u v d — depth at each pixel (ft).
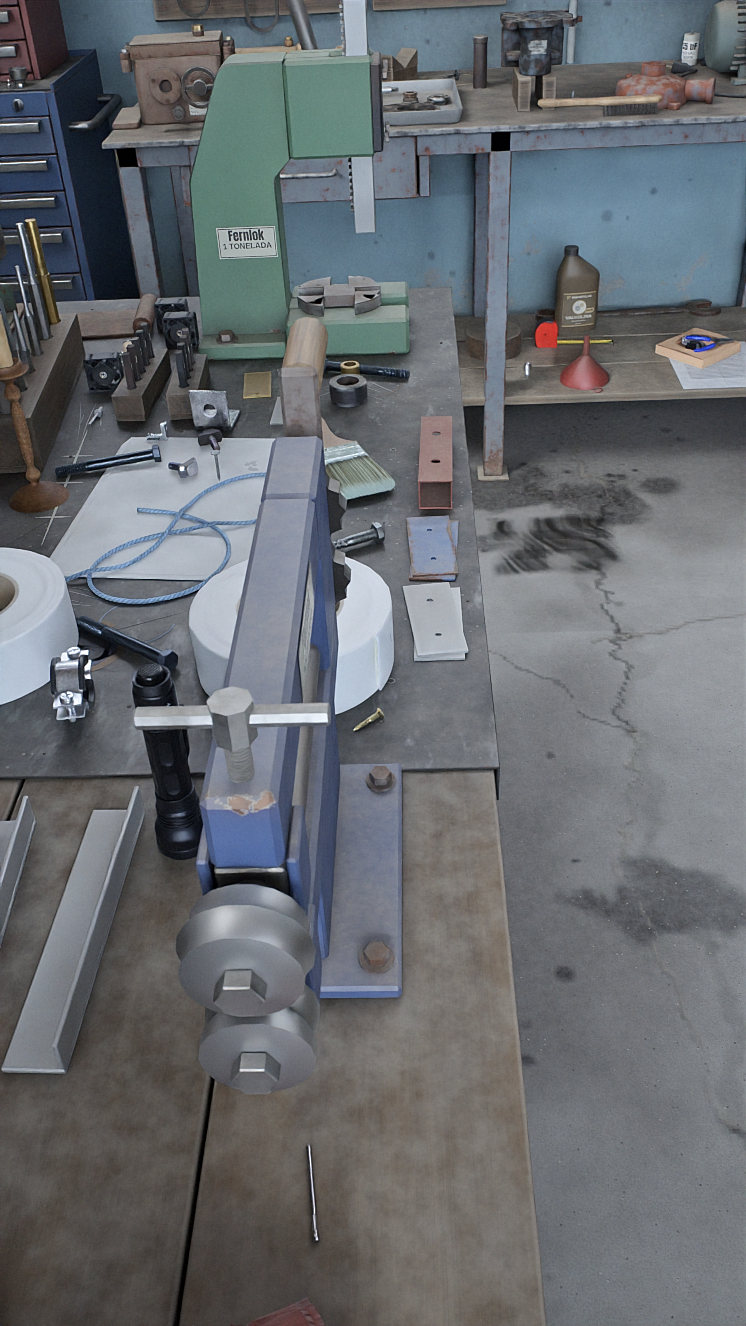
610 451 10.008
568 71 9.348
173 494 3.668
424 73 9.553
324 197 8.279
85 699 2.708
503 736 7.040
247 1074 1.362
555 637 7.841
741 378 9.372
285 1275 1.716
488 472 9.676
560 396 9.274
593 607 8.108
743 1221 4.602
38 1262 1.747
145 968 2.184
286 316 4.564
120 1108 1.950
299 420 2.118
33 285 4.170
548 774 6.749
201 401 3.958
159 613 3.135
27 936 2.260
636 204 10.369
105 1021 2.092
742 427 10.267
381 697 2.798
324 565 2.017
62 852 2.439
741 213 10.401
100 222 9.618
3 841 2.455
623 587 8.294
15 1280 1.727
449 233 10.559
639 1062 5.197
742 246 10.583
